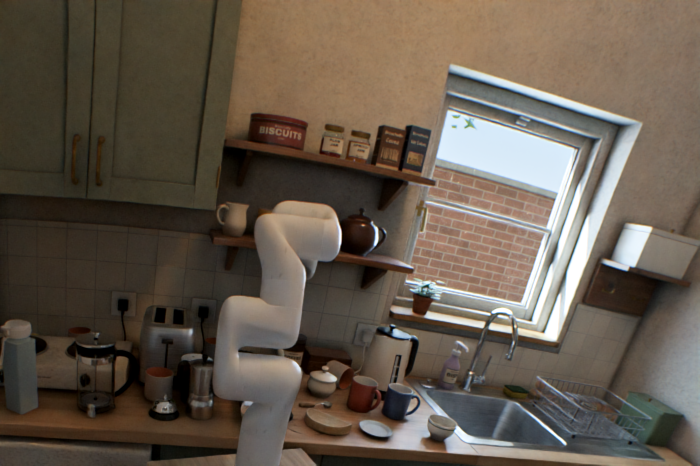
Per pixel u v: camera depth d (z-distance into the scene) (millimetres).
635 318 1946
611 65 1435
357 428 1467
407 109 1454
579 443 1670
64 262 1575
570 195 1784
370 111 1448
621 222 1723
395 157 1424
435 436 1470
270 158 1497
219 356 945
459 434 1540
